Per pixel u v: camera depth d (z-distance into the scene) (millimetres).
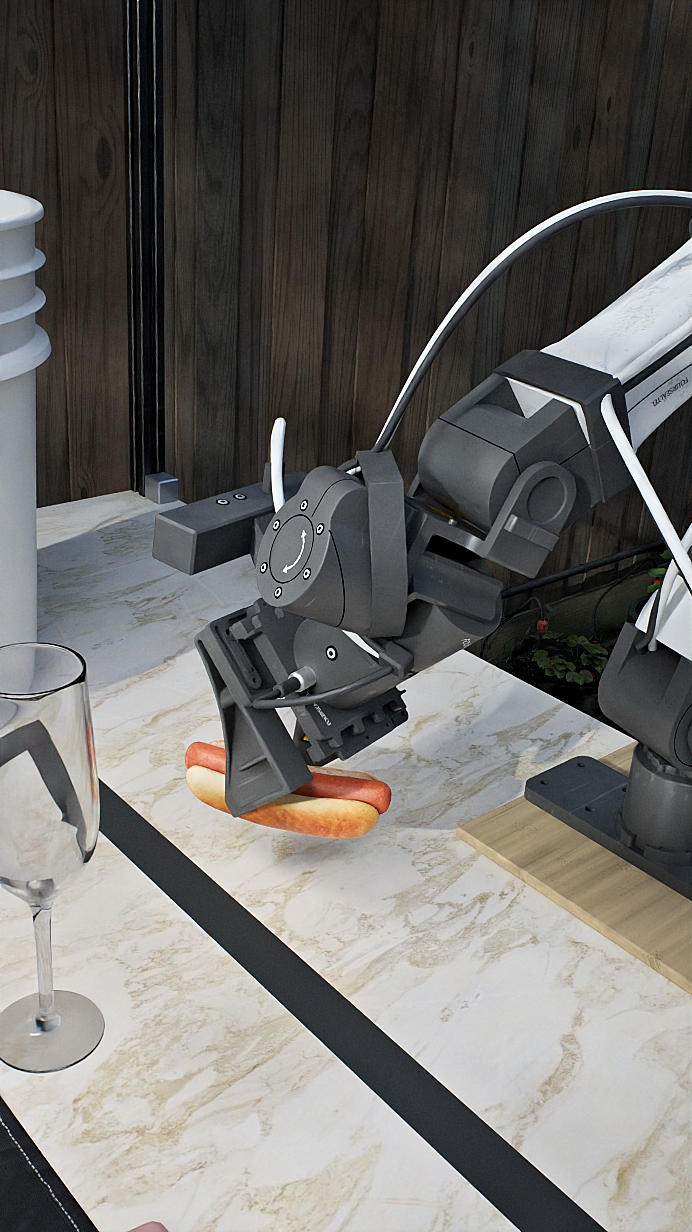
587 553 2989
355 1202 554
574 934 734
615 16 2382
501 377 623
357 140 2091
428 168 2217
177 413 2042
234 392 2095
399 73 2091
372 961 702
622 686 745
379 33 2034
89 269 1843
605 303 2689
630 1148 591
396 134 2133
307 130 2010
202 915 730
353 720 671
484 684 1021
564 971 704
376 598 569
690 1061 645
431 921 737
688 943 719
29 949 694
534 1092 619
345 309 2208
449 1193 561
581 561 2986
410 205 2213
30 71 1685
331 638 641
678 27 2512
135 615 1104
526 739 942
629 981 699
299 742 755
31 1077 609
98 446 1965
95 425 1947
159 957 694
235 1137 583
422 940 721
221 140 1904
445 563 592
